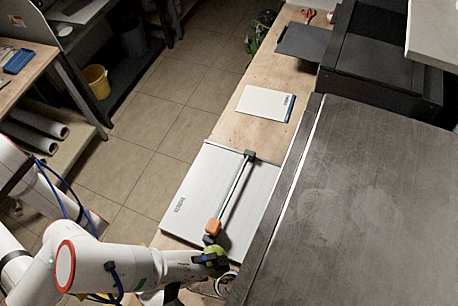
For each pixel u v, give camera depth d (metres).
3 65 1.586
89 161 2.247
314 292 0.313
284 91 1.280
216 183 1.069
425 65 0.924
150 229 1.933
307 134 0.419
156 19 2.814
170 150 2.224
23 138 2.077
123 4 2.784
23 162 0.738
